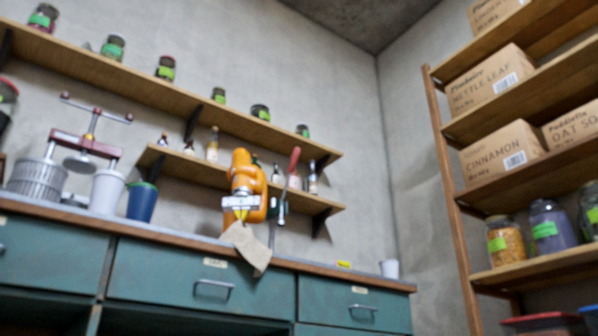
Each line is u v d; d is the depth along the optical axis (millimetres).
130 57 2055
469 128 2087
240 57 2525
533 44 2101
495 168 1839
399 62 3202
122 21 2116
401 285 1658
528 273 1626
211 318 1189
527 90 1831
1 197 968
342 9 3072
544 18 1956
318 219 2265
